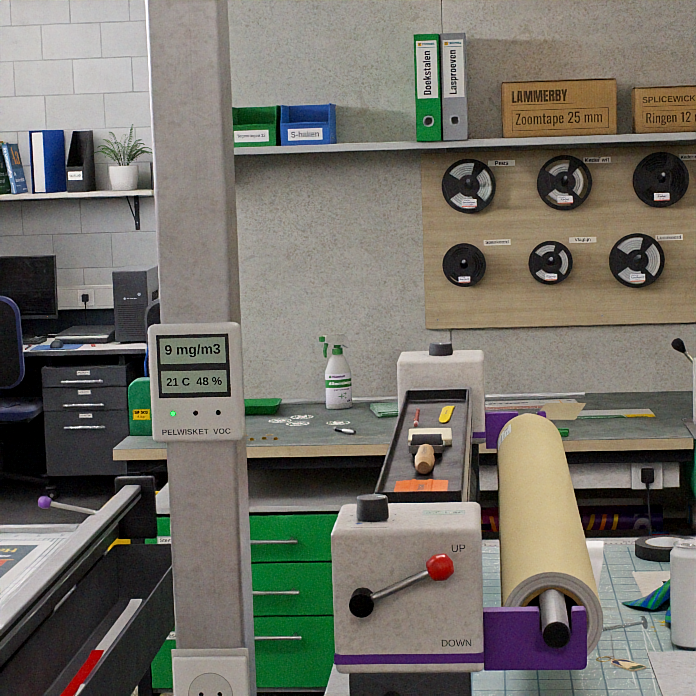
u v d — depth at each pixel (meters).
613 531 5.340
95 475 8.557
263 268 5.652
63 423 8.518
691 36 5.458
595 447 4.779
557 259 5.461
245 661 1.965
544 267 5.465
